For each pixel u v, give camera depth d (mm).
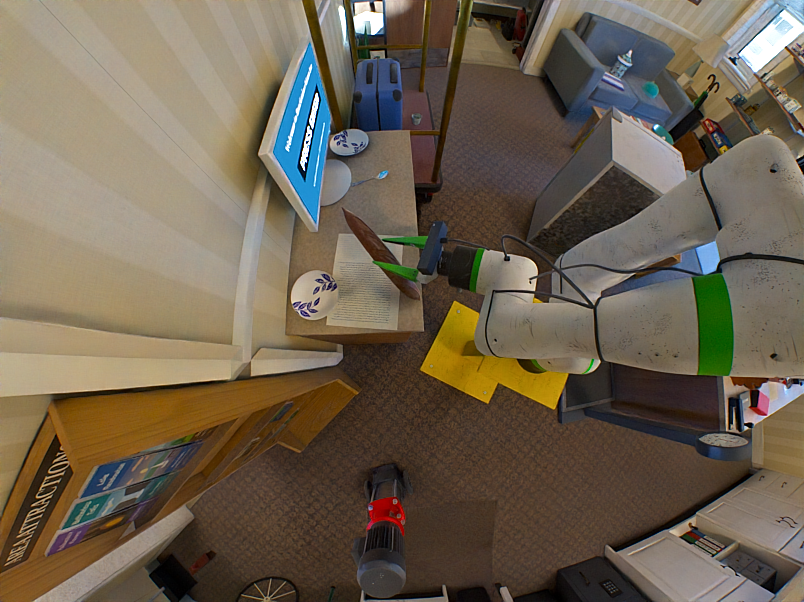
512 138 1789
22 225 100
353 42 1155
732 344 144
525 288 461
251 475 1239
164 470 335
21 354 99
